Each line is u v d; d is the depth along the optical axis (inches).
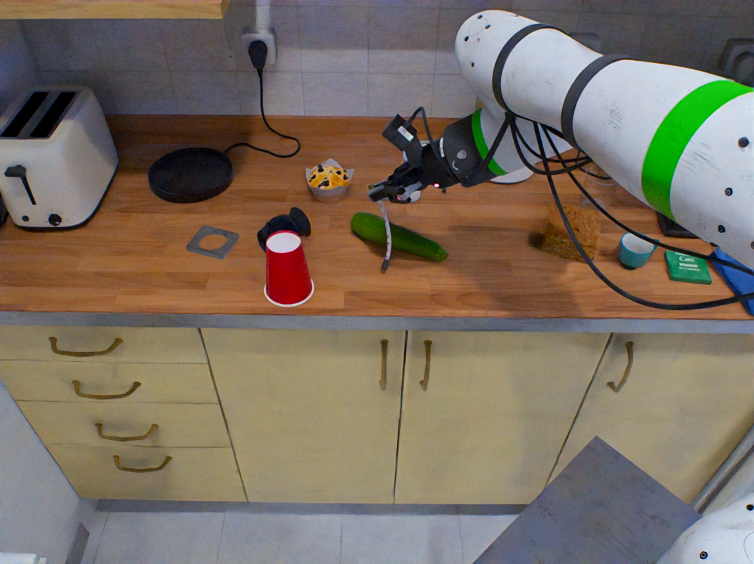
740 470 58.18
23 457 54.89
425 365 47.29
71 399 52.83
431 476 61.88
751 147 17.69
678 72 21.19
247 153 57.43
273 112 59.08
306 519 69.59
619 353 48.31
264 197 52.86
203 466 60.64
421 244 47.00
